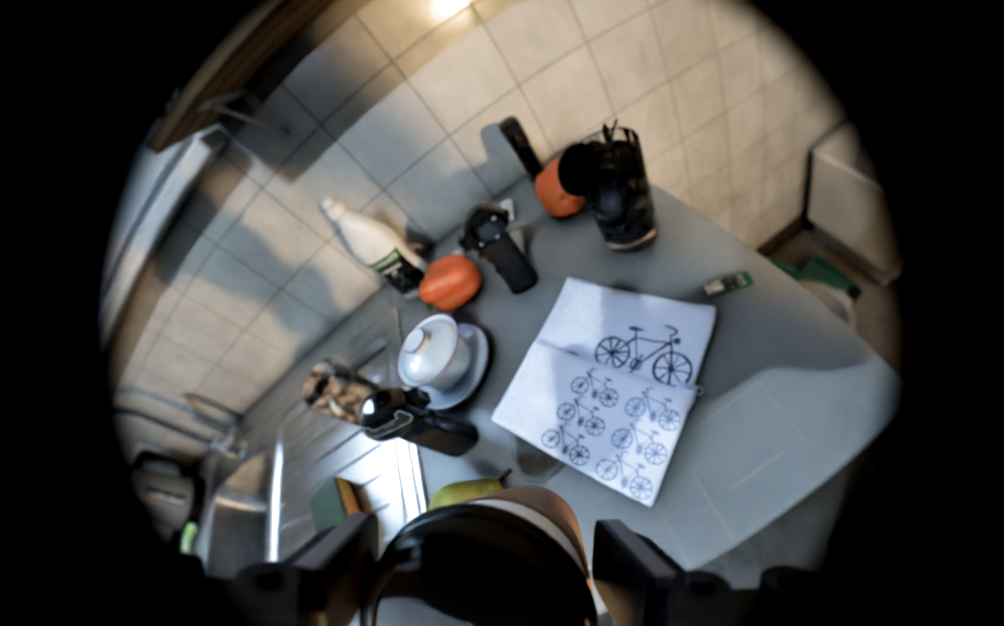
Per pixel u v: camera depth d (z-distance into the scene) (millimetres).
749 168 767
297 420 600
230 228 479
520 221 534
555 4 410
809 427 202
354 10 347
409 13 369
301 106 405
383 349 557
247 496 711
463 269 449
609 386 299
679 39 489
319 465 491
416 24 382
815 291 717
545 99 519
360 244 474
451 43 416
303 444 547
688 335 287
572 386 320
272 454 581
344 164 489
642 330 315
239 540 642
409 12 368
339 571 60
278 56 350
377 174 520
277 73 366
